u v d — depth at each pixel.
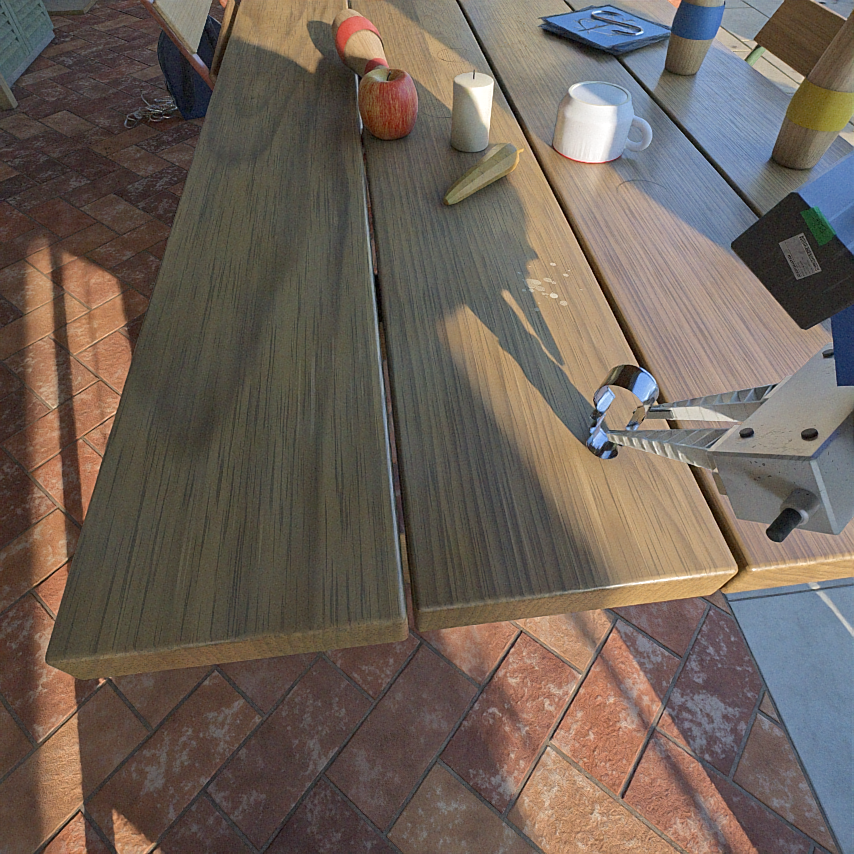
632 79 0.821
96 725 0.950
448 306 0.492
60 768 0.910
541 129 0.713
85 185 2.065
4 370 1.469
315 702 0.977
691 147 0.687
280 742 0.938
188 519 0.358
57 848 0.843
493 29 0.952
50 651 0.306
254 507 0.364
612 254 0.544
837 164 0.202
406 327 0.474
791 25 0.856
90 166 2.155
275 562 0.340
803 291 0.204
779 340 0.469
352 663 1.019
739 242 0.213
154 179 2.095
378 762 0.921
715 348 0.462
